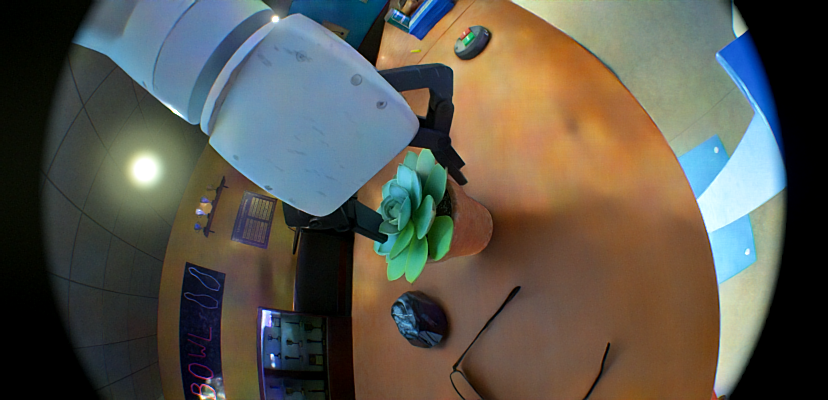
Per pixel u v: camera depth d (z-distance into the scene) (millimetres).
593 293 114
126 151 731
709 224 154
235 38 56
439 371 211
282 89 77
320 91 84
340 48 80
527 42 218
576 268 133
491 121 254
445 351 216
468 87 310
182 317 1573
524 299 164
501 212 213
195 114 66
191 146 2253
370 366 343
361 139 108
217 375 1500
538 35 202
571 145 159
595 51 642
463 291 226
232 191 2957
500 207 216
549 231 163
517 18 238
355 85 90
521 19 230
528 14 219
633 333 74
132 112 681
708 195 151
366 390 330
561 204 159
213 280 2201
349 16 4344
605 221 121
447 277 253
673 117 341
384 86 97
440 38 447
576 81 157
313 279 3286
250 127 82
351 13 4273
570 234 145
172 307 1519
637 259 91
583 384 86
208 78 57
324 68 79
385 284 373
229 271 2449
